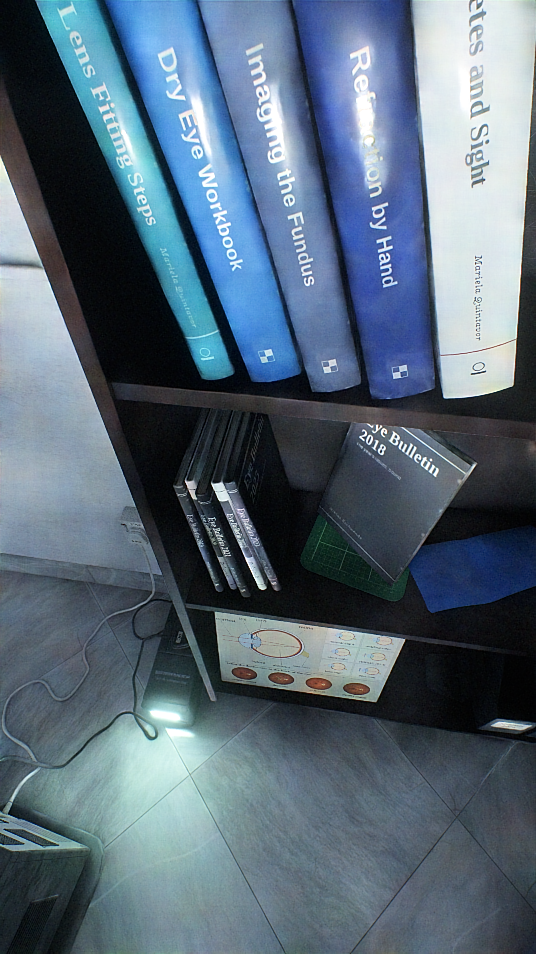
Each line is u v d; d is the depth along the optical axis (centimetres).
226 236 26.3
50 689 115.7
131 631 126.9
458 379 31.9
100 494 100.4
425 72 20.0
